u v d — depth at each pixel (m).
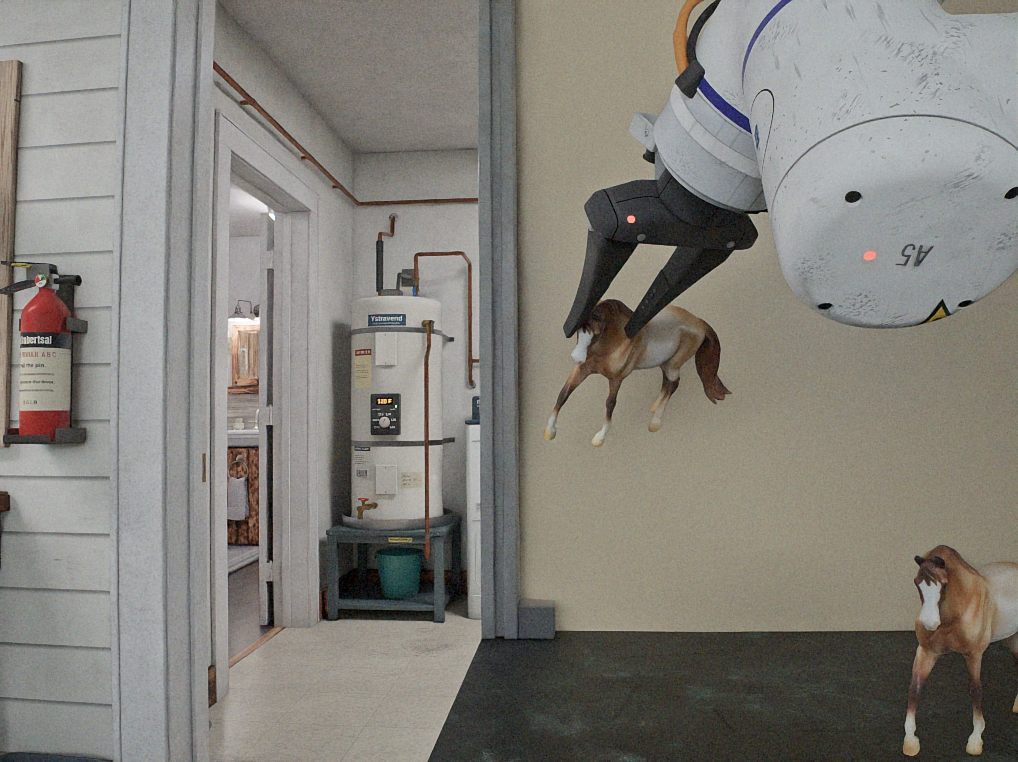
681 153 0.473
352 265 4.670
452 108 4.017
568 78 0.921
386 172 4.686
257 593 4.566
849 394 0.879
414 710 2.740
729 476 0.887
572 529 0.900
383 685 2.999
